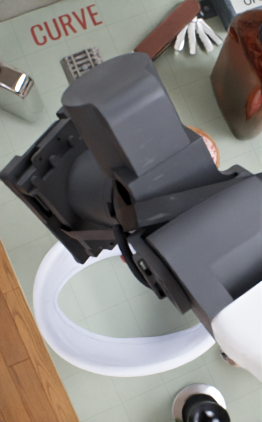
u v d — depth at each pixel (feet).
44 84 2.260
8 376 4.770
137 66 1.134
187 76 2.356
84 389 2.189
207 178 1.192
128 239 1.177
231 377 2.283
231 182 1.114
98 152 1.174
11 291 4.832
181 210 1.122
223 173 1.210
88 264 2.196
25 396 4.779
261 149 2.379
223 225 1.063
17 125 2.230
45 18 2.282
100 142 1.148
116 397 2.206
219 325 1.016
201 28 2.351
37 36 2.271
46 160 1.412
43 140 1.434
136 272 1.207
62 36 2.287
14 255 2.189
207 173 1.187
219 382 2.274
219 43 2.366
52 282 2.064
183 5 2.321
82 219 1.487
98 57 2.282
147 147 1.108
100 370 1.883
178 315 2.270
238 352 1.017
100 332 2.217
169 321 2.263
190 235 1.060
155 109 1.085
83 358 1.903
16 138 2.225
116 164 1.176
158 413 2.226
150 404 2.224
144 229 1.177
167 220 1.124
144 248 1.136
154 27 2.351
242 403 2.281
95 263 2.236
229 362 2.220
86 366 1.884
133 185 1.123
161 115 1.095
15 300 4.832
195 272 1.034
